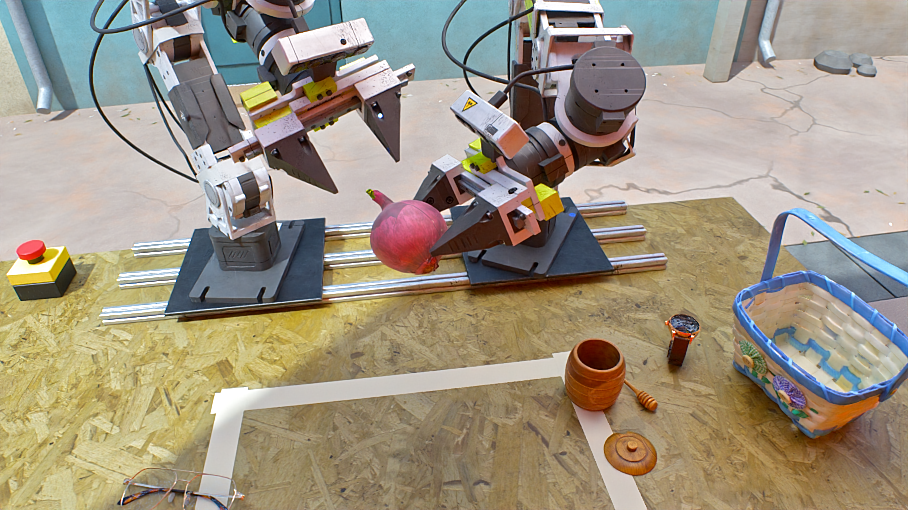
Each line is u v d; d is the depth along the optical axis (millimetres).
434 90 4147
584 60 493
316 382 777
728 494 637
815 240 2617
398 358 811
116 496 639
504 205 490
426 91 4132
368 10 3963
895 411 723
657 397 751
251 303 866
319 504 634
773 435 700
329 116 582
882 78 4404
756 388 760
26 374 786
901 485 638
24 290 901
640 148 3380
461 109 545
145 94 4006
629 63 493
